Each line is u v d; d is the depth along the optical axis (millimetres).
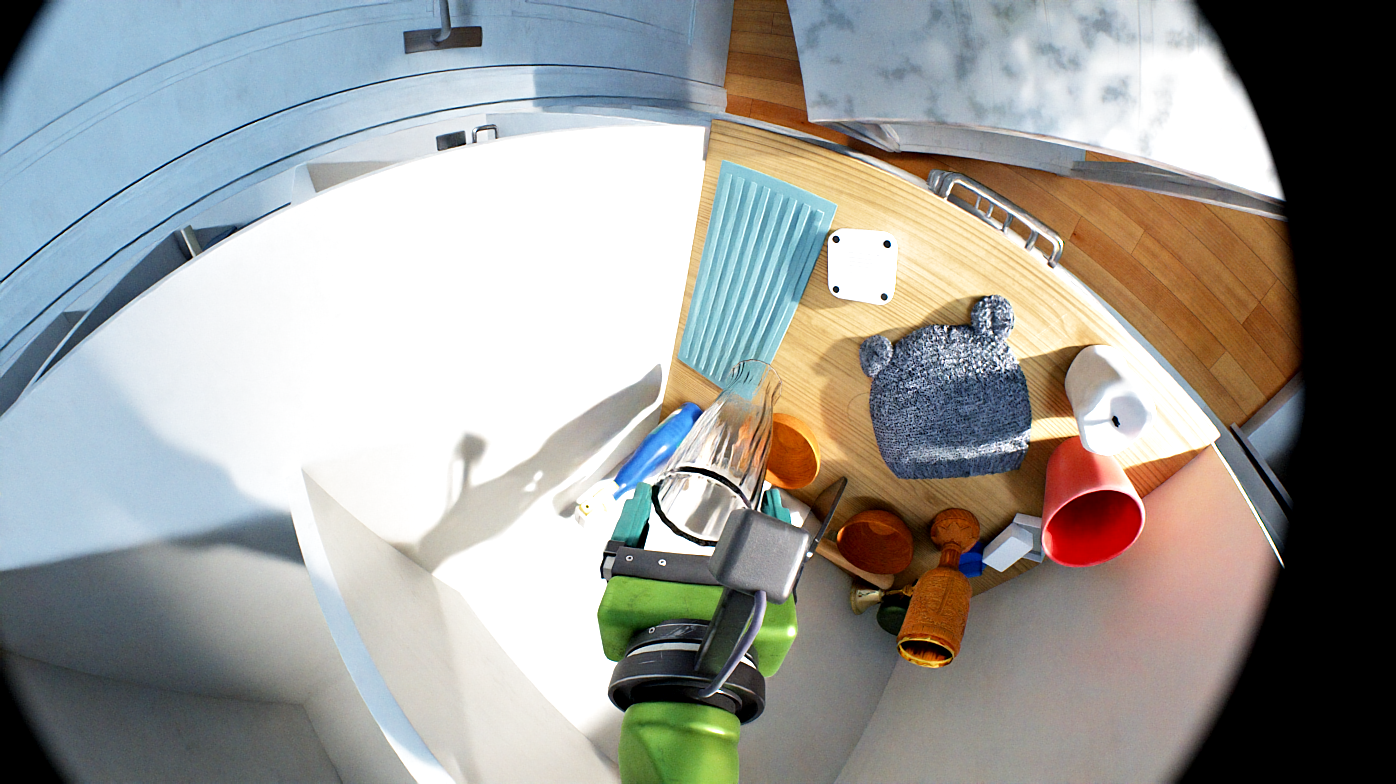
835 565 515
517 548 535
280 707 223
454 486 340
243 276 113
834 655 402
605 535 563
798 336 392
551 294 307
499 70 494
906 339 280
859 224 275
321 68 283
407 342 222
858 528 425
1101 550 104
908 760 185
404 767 253
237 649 165
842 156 251
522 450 402
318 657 271
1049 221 438
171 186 190
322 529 168
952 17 93
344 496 233
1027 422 197
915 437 302
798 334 390
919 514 351
